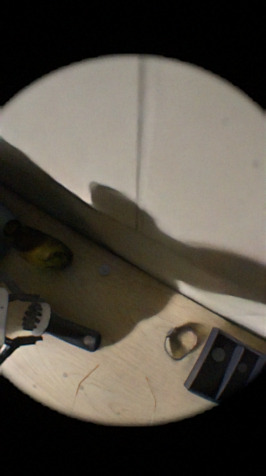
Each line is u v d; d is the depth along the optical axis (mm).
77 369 272
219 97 56
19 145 189
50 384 258
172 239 175
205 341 288
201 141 77
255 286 156
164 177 111
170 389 256
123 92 76
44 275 346
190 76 55
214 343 282
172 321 305
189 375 260
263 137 59
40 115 122
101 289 333
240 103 53
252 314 219
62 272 349
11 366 268
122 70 66
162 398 249
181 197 118
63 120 115
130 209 172
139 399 250
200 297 289
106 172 142
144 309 315
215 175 88
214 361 269
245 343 259
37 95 103
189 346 285
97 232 313
